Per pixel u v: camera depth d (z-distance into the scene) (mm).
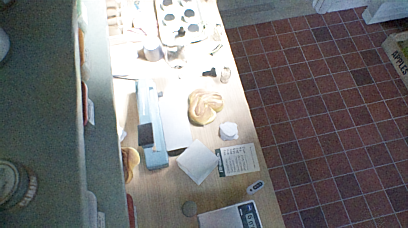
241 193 979
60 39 397
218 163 1020
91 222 471
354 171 1916
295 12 2464
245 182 994
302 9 2478
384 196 1851
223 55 1203
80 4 675
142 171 1009
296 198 1847
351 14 2457
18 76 373
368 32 2380
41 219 303
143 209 958
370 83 2186
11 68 378
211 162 927
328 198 1847
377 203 1834
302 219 1796
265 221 943
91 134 639
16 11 417
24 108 355
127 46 1222
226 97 1125
